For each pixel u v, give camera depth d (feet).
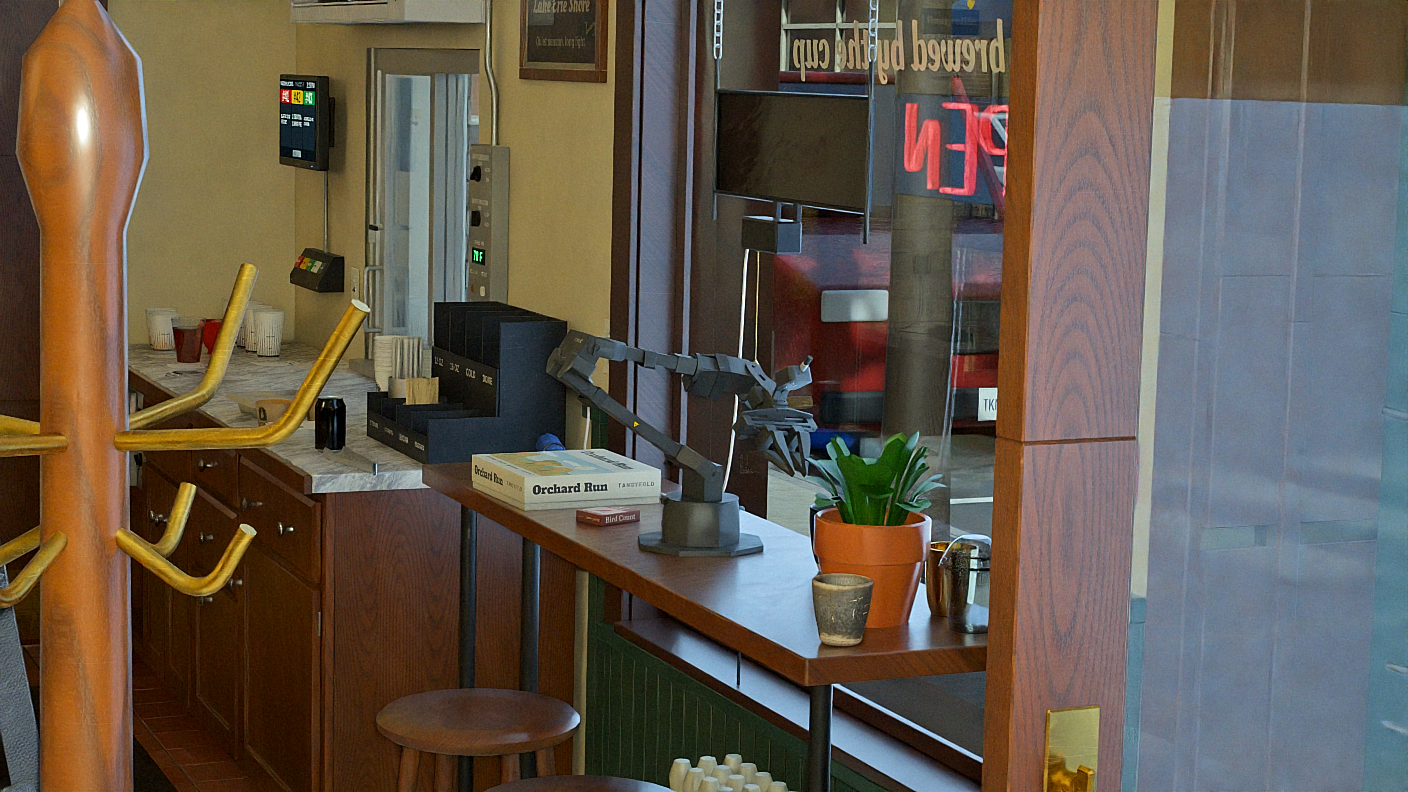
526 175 18.760
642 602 17.117
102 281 4.328
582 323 17.790
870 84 13.163
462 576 16.376
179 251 24.516
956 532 32.100
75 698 4.396
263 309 23.420
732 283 17.084
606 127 17.265
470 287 19.562
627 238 16.799
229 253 24.714
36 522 24.470
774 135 14.289
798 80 44.866
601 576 13.599
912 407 29.157
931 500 29.271
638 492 15.168
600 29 17.154
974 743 13.730
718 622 12.195
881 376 38.420
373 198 22.654
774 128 14.287
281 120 24.038
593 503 15.054
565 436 18.165
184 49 24.290
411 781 13.695
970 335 38.894
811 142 13.861
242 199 24.698
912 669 11.549
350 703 17.313
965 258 40.211
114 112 4.271
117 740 4.441
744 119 14.652
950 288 29.250
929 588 12.263
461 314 18.533
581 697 18.020
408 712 13.871
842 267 38.965
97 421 4.350
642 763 16.884
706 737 15.897
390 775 17.495
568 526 14.408
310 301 24.481
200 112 24.427
